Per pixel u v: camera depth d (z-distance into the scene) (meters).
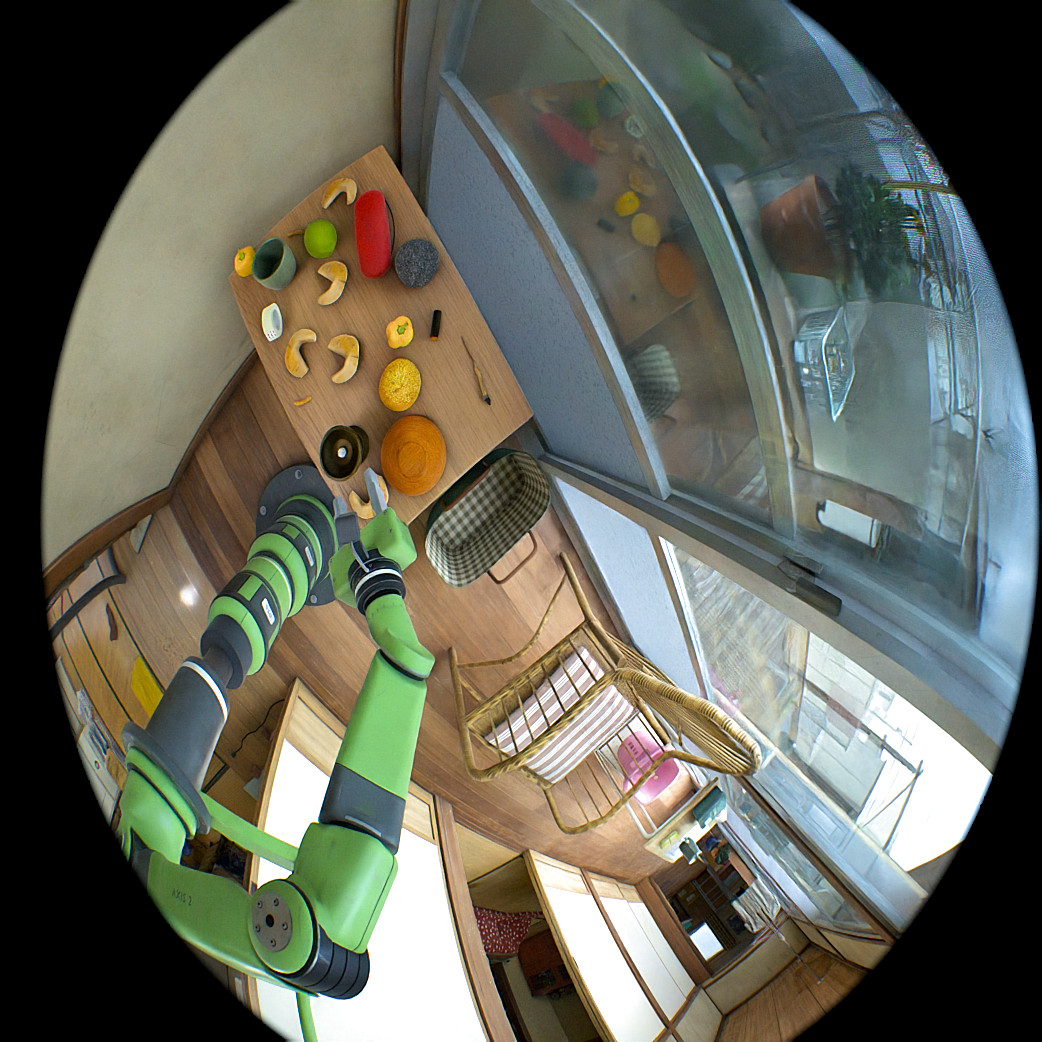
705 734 0.754
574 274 0.443
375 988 0.317
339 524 0.296
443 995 0.444
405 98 0.310
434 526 1.115
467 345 0.547
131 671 0.591
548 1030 1.313
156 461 0.482
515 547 1.239
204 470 0.746
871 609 0.221
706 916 3.514
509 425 0.608
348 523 0.300
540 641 1.376
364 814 0.158
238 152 0.150
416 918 0.695
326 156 0.336
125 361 0.176
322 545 0.858
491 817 1.583
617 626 1.498
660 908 2.470
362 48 0.146
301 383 0.457
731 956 2.452
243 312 0.370
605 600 1.435
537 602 1.326
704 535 0.474
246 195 0.246
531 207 0.395
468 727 0.918
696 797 0.999
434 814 1.296
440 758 1.358
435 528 1.118
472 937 0.785
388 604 0.334
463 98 0.298
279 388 0.442
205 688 0.272
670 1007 0.869
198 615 0.814
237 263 0.299
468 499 1.135
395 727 0.239
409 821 1.118
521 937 1.959
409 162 0.525
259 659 0.457
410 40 0.174
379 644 0.310
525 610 1.316
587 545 1.244
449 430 0.573
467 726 0.910
